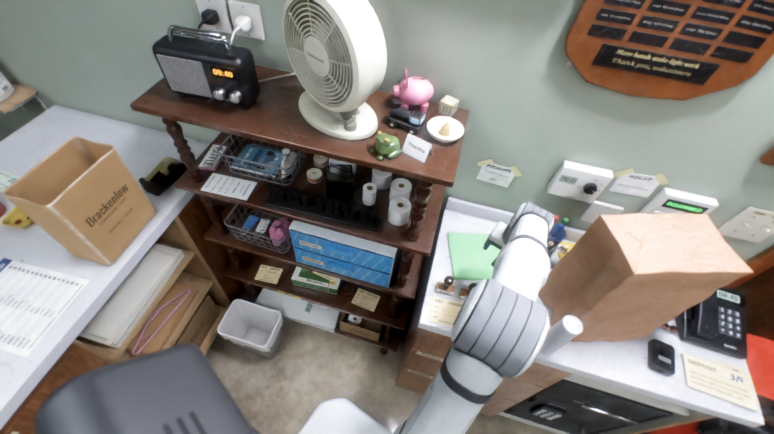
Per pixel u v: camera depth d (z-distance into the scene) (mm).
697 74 709
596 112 851
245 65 781
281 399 1658
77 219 874
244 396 1658
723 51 669
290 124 843
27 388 833
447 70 878
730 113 770
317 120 826
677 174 911
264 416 1612
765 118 757
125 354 1364
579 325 829
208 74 796
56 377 913
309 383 1707
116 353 1136
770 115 749
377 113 887
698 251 729
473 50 824
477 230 1185
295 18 745
